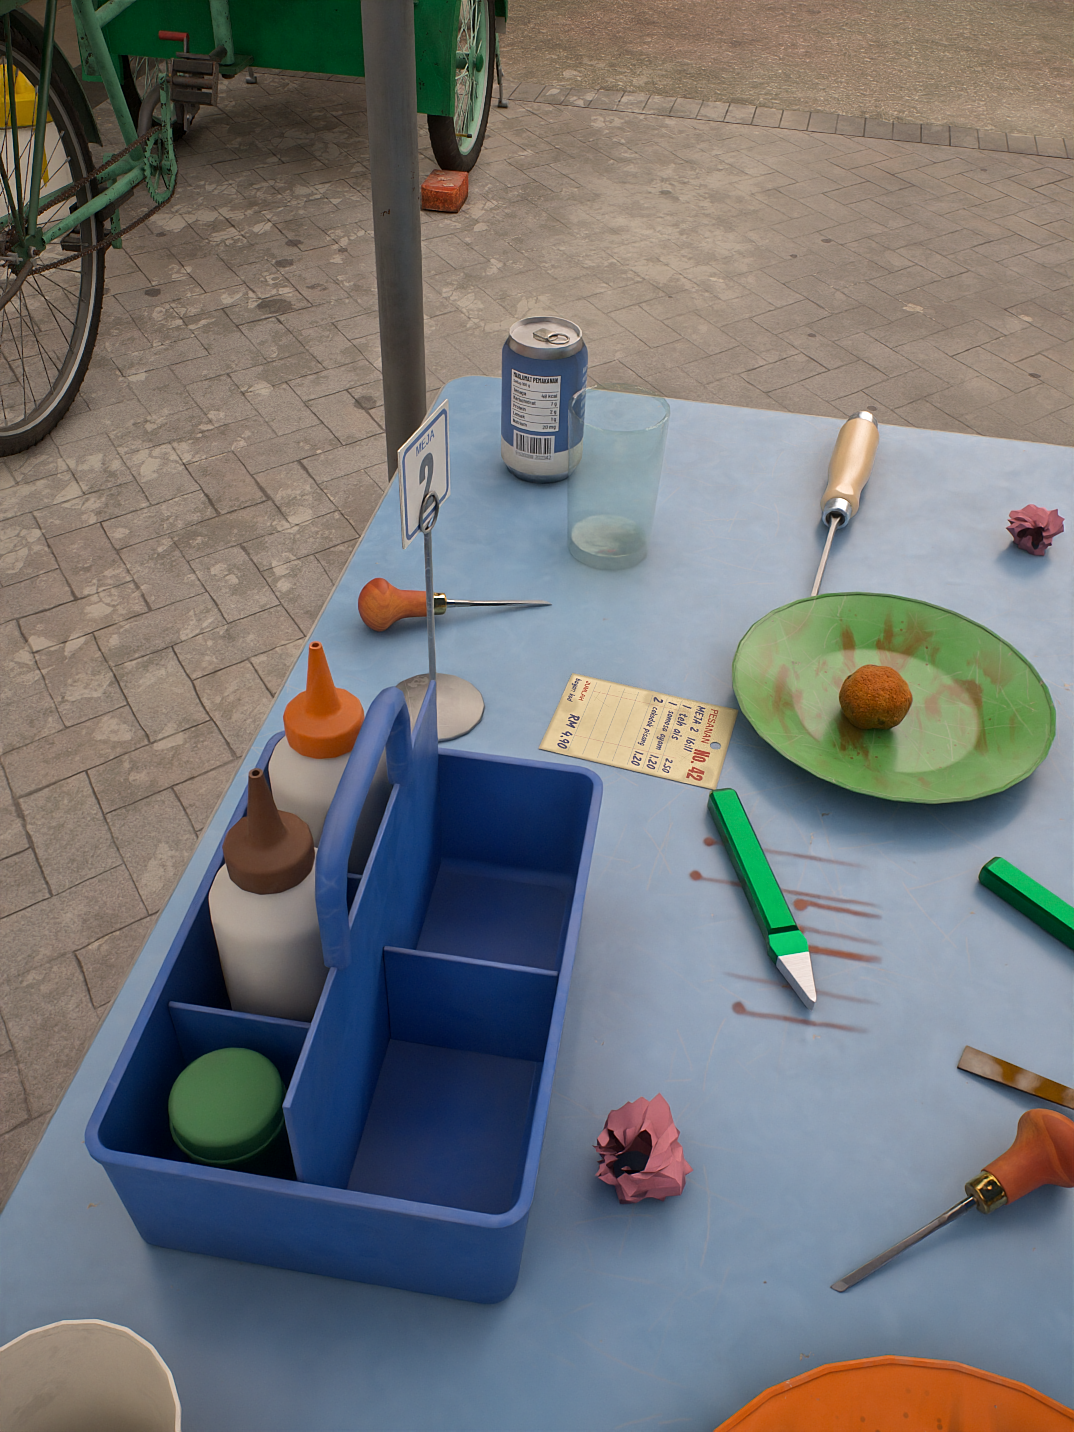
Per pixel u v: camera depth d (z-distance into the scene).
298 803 0.582
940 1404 0.481
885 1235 0.547
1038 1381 0.505
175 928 0.658
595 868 0.698
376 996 0.561
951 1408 0.480
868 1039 0.621
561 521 0.952
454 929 0.659
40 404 2.427
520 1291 0.525
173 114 3.655
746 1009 0.632
